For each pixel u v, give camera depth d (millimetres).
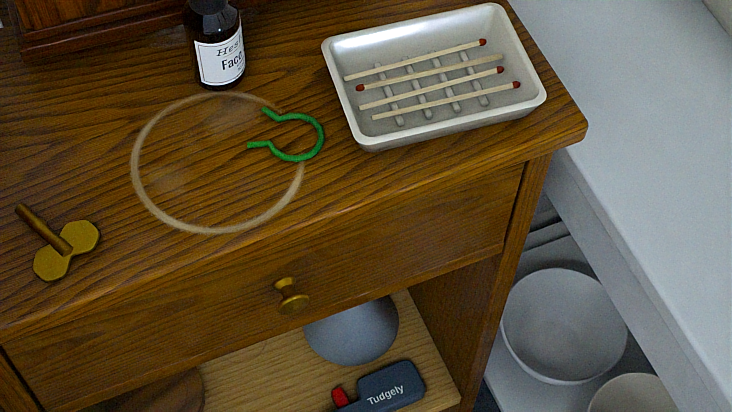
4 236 571
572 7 864
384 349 1033
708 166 780
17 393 635
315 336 1029
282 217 583
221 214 583
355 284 707
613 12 862
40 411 670
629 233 746
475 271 842
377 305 1024
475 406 1472
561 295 1300
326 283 688
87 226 567
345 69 633
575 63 831
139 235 574
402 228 668
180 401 979
